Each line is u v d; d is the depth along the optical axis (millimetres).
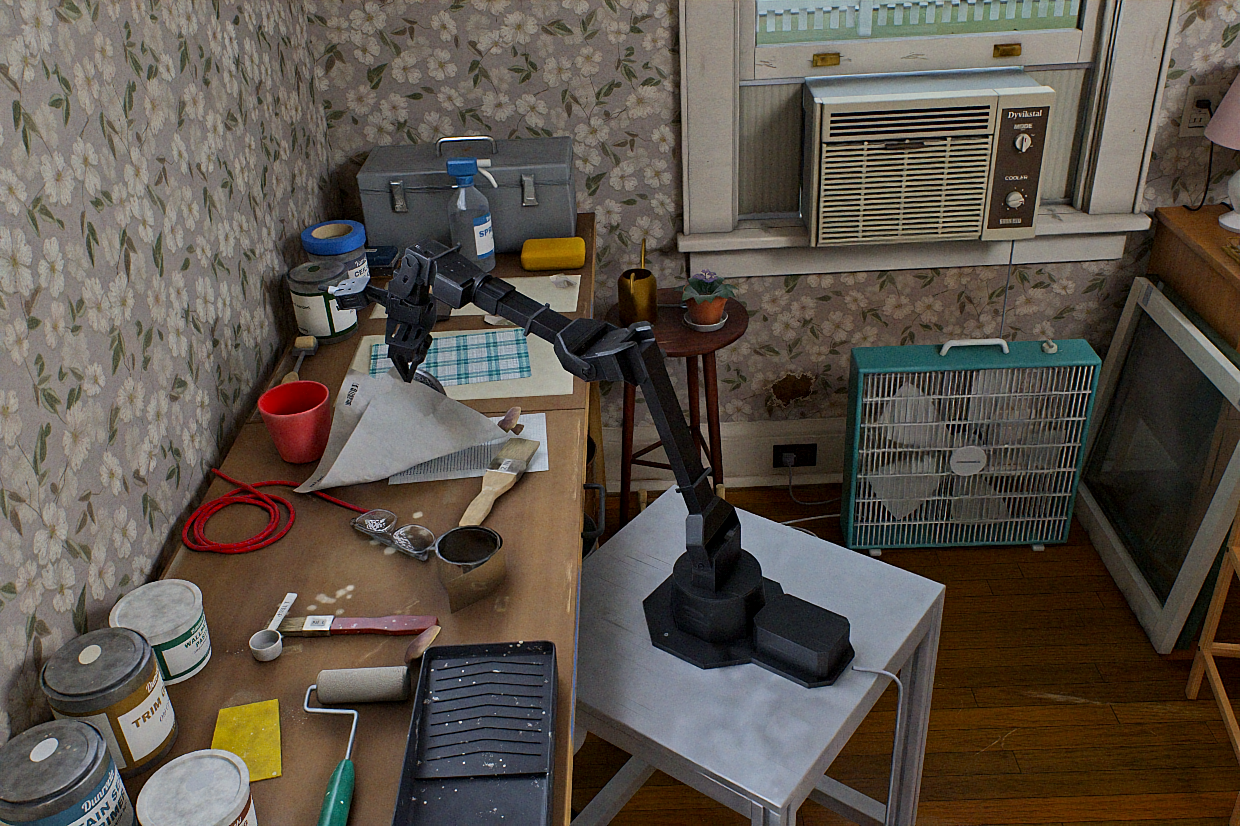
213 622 1402
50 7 1339
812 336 2793
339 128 2526
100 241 1438
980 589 2582
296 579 1468
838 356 2822
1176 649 2384
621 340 1420
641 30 2414
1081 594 2549
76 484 1351
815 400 2888
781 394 2879
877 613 1578
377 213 2340
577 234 2460
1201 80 2466
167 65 1669
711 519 1490
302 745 1218
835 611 1586
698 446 2852
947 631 2468
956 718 2250
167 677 1303
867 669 1474
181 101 1715
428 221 2349
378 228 2358
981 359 2464
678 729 1411
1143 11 2373
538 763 1167
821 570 1665
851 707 1428
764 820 1339
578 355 1454
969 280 2714
